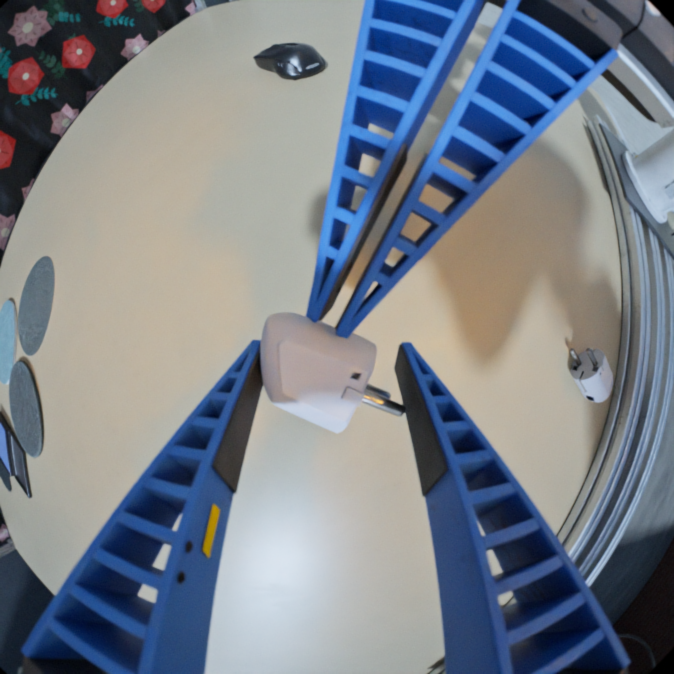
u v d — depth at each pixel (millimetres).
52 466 174
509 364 161
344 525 159
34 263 197
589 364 136
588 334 158
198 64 209
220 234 179
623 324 152
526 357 161
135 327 177
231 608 154
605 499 116
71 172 206
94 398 175
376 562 154
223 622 152
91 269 186
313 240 175
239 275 175
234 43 211
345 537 158
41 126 164
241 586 156
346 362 76
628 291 147
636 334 131
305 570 156
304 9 218
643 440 115
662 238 121
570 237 165
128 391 174
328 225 58
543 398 157
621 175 130
